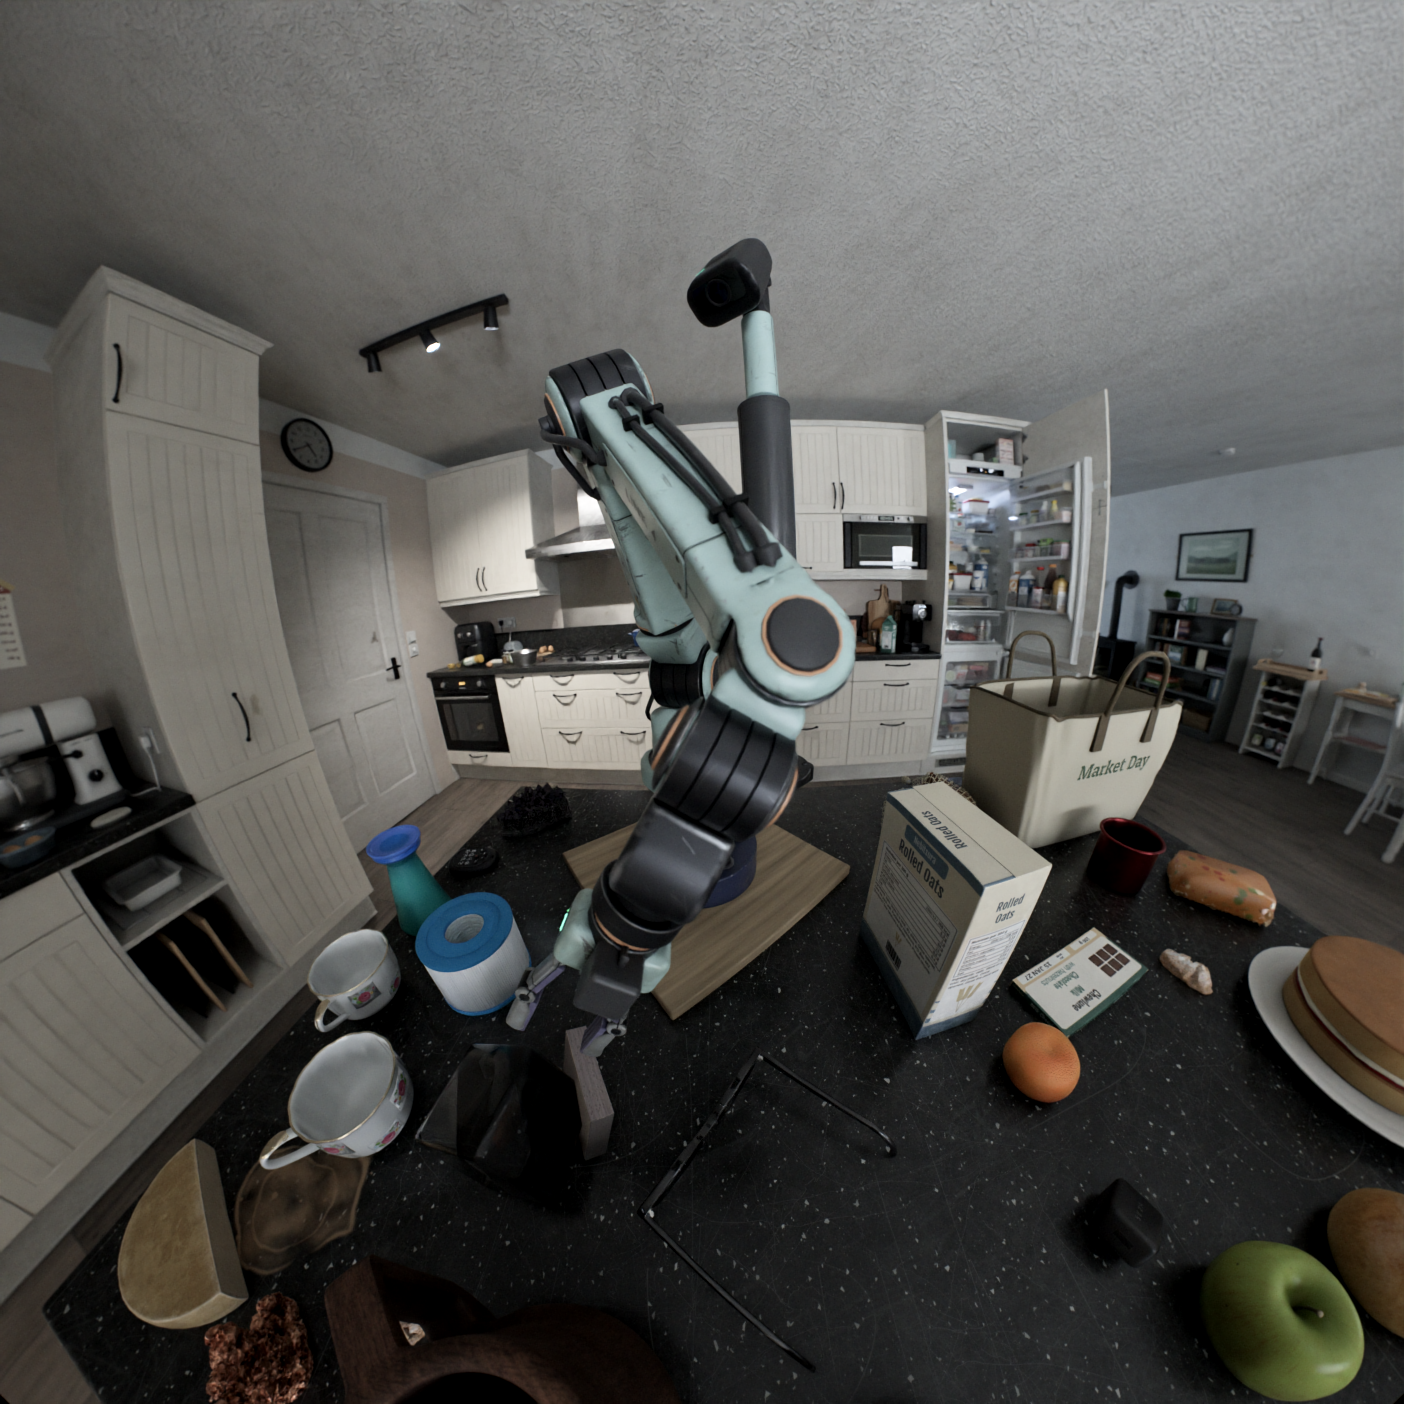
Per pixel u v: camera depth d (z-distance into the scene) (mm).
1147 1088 145
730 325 1279
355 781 1734
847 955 355
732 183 635
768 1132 197
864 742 2268
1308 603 1319
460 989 276
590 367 184
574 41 281
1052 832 444
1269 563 1573
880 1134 170
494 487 2231
